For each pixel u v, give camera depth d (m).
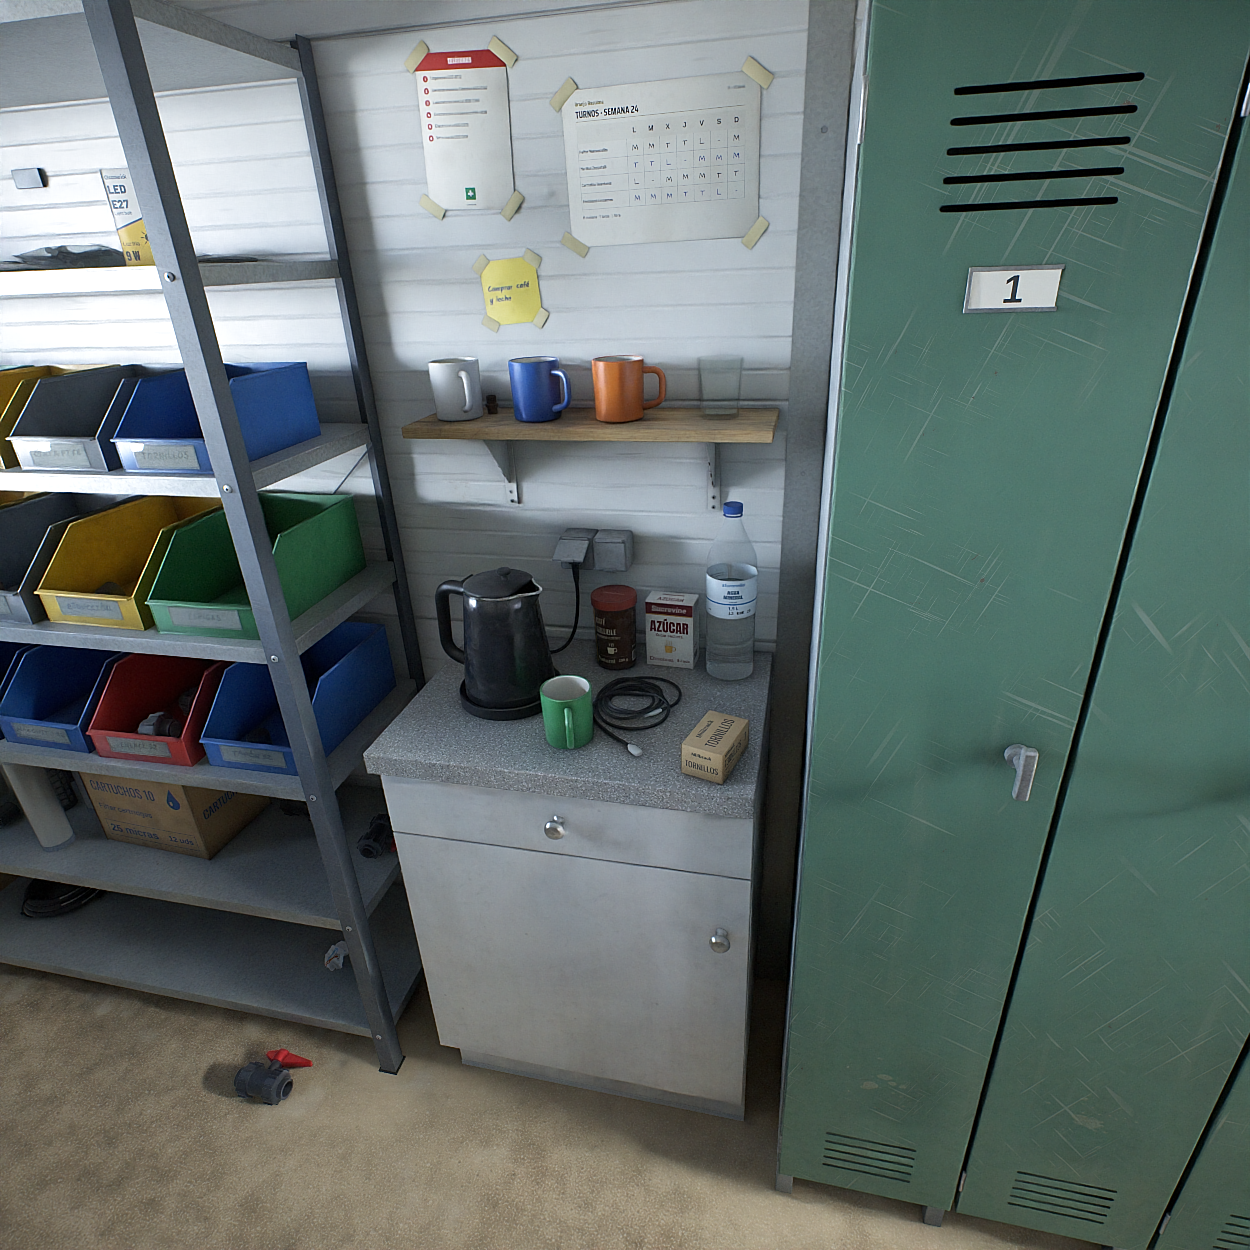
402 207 1.265
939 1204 1.299
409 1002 1.829
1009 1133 1.185
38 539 1.551
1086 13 0.607
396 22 1.150
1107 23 0.607
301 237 1.324
